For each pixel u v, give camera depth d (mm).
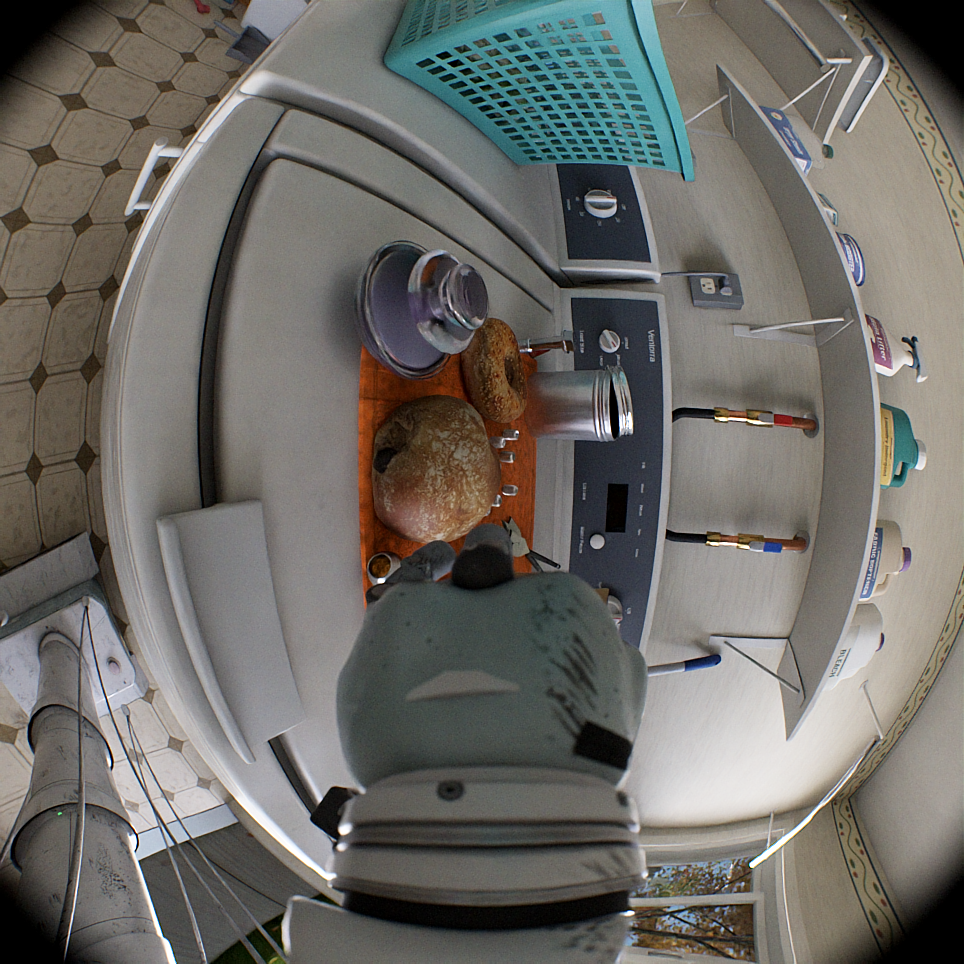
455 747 52
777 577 591
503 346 311
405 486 218
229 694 142
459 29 89
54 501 399
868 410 281
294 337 180
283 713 172
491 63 152
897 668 277
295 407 188
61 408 400
